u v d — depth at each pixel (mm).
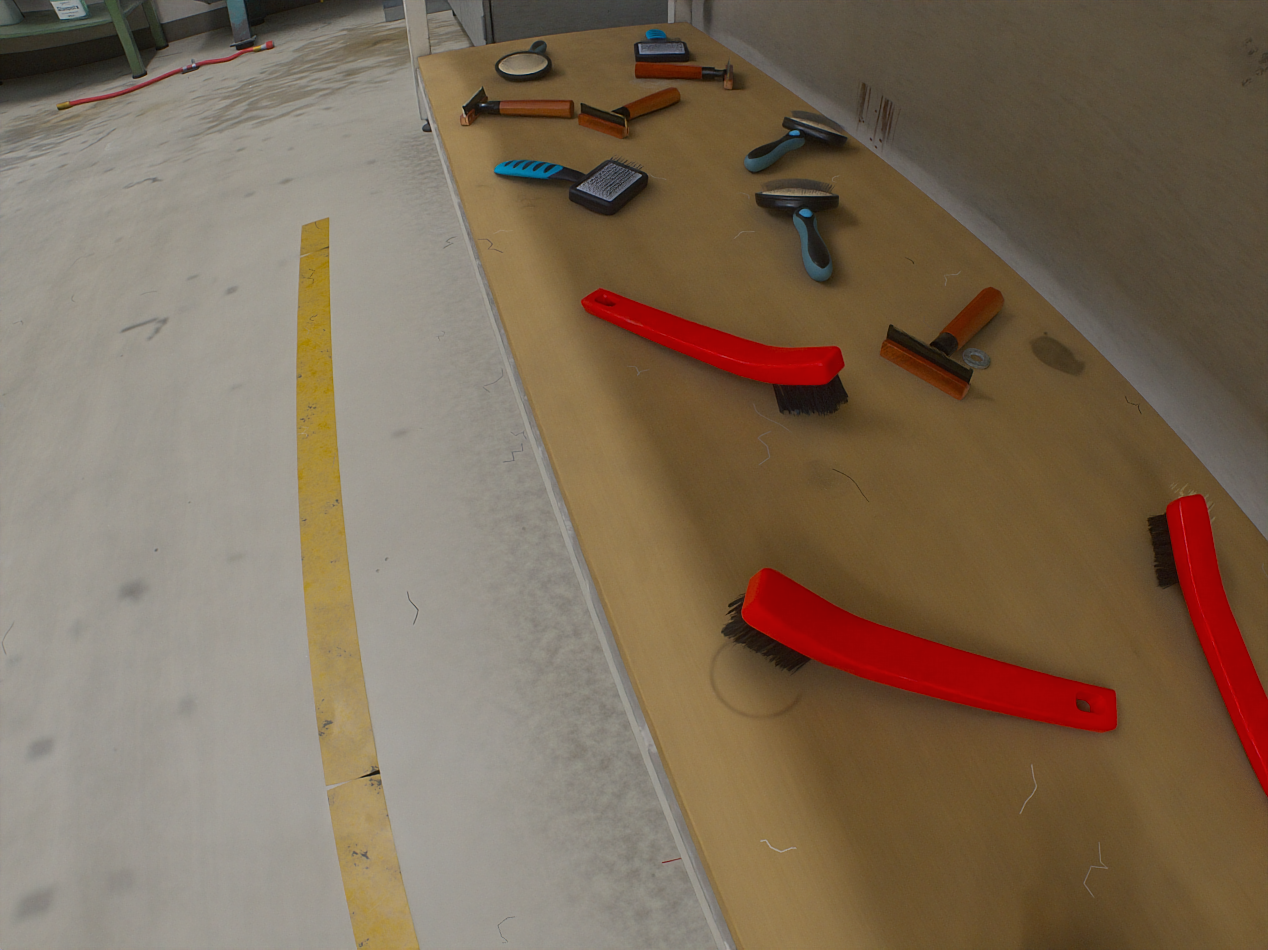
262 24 2351
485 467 823
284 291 1062
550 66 1168
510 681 656
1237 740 422
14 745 574
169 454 838
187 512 777
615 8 1486
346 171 1333
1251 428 582
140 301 1072
